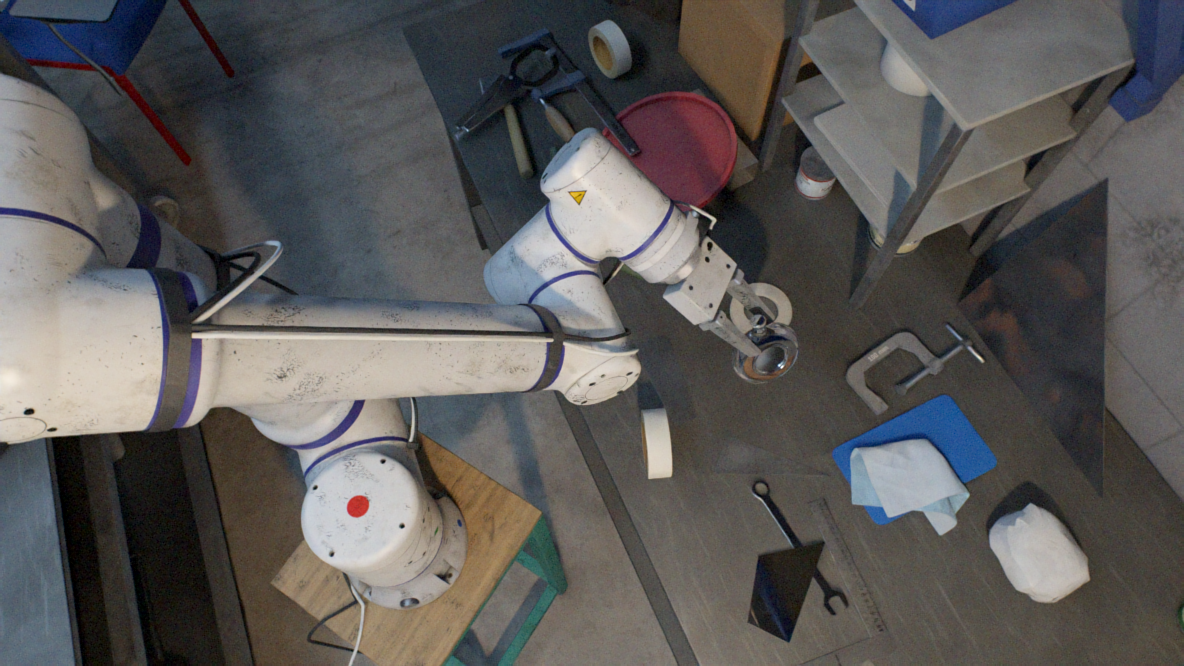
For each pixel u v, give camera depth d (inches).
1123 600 47.93
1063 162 49.23
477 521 50.99
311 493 40.70
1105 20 41.85
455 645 48.57
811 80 55.58
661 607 72.51
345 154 109.31
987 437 52.64
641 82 67.29
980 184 51.28
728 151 59.45
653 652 79.91
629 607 81.88
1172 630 47.14
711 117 61.11
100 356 21.39
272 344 25.19
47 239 21.86
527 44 68.85
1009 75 40.34
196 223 104.71
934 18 39.92
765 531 50.21
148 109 99.94
